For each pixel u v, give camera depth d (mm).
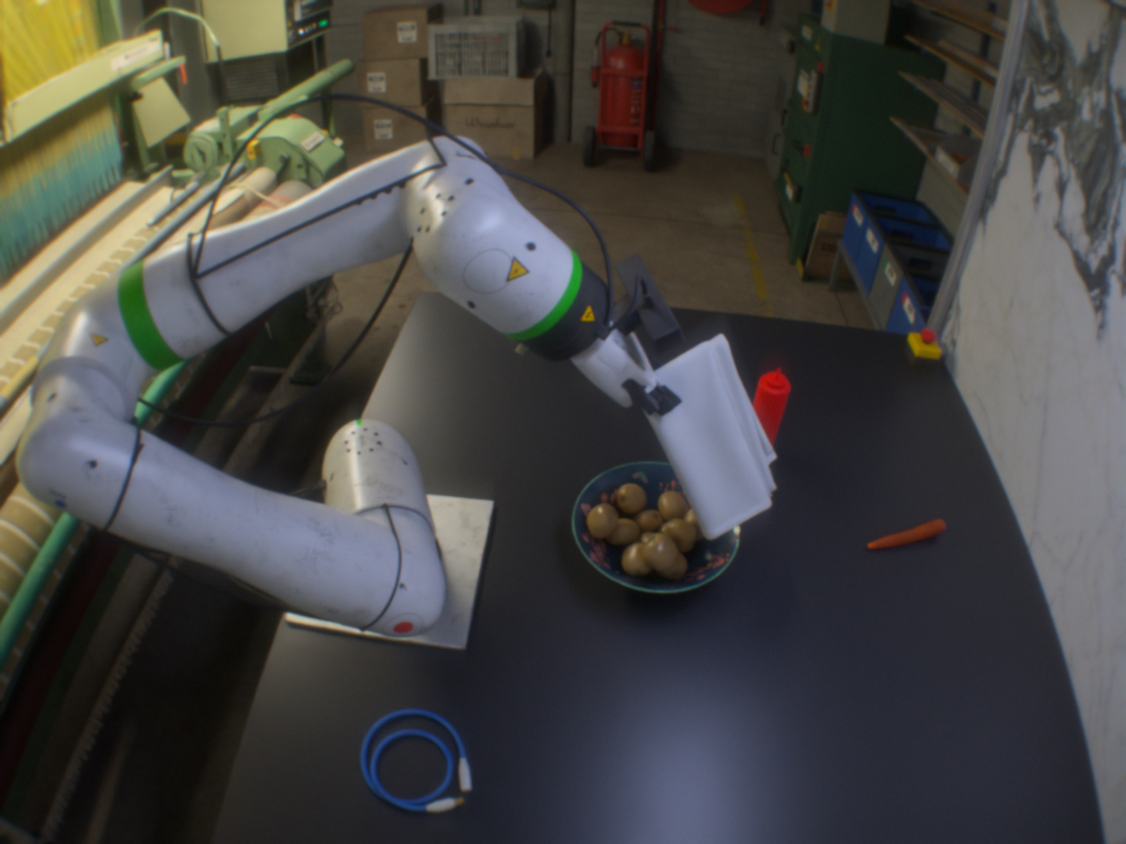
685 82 4531
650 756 816
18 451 448
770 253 3639
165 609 1843
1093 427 891
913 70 2687
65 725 1475
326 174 2090
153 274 583
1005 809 703
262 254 610
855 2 2528
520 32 4088
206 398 1793
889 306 2522
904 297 2365
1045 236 1034
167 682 1657
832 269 3386
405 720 841
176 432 1660
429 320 1529
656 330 657
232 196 1841
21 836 781
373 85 4331
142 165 2082
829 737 826
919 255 2585
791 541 1089
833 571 1042
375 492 795
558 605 992
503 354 1439
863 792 758
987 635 932
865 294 2784
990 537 1088
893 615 974
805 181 3229
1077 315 942
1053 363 1024
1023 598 981
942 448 1264
